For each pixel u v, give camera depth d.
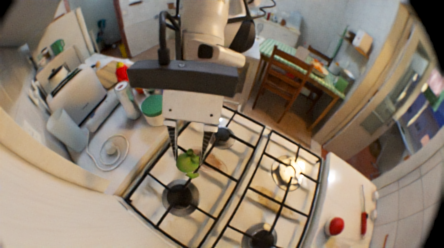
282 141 0.512
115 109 0.497
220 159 0.462
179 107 0.259
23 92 0.167
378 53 0.400
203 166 0.446
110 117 0.474
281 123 1.666
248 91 0.925
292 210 0.342
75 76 0.344
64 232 0.070
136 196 0.375
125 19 1.763
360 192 0.331
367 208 0.284
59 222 0.074
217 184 0.416
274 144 0.503
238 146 0.491
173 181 0.410
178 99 0.253
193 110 0.261
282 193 0.402
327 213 0.308
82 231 0.101
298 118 1.742
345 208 0.307
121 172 0.364
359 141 1.024
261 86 1.433
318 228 0.285
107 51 2.952
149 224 0.322
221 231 0.314
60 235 0.060
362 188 0.326
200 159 0.319
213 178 0.426
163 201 0.374
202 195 0.395
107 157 0.384
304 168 0.451
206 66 0.135
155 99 0.433
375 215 0.236
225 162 0.457
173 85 0.138
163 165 0.439
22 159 0.064
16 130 0.051
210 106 0.256
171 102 0.256
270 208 0.375
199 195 0.393
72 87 0.338
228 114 0.569
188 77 0.130
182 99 0.253
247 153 0.478
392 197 0.190
